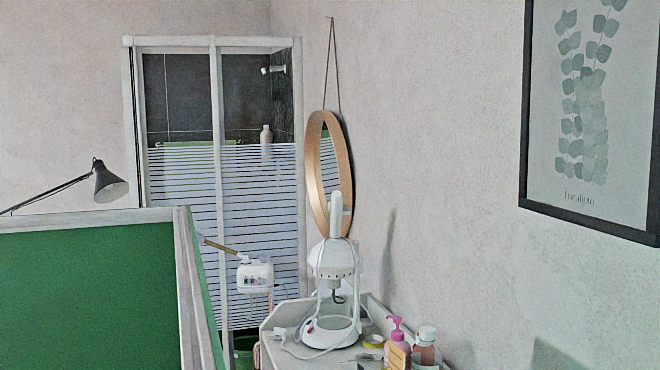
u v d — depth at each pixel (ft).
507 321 3.607
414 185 4.860
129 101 8.038
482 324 3.905
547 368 3.241
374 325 5.770
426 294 4.749
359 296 5.422
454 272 4.253
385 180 5.505
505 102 3.495
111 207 10.423
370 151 5.866
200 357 1.223
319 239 8.100
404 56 4.912
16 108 9.770
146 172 8.150
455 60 4.062
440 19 4.245
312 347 5.257
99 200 9.345
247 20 10.628
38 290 2.769
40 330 2.797
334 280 5.344
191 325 1.397
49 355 2.825
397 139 5.163
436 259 4.532
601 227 2.696
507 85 3.465
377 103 5.597
